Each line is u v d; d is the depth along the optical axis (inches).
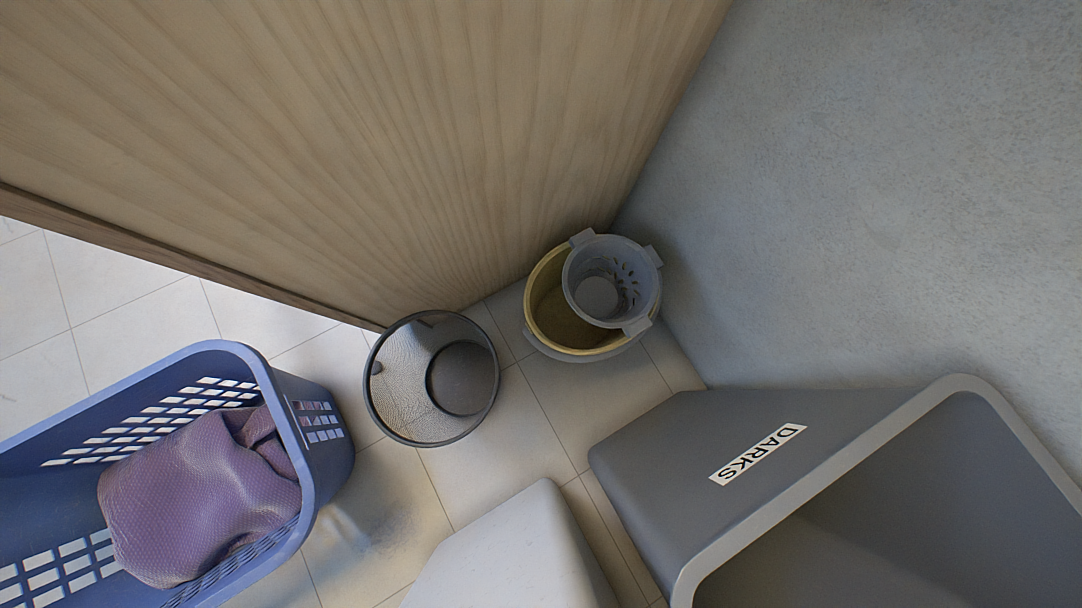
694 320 29.35
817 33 12.23
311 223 13.04
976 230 11.04
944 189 11.24
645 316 23.92
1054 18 8.09
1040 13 8.22
